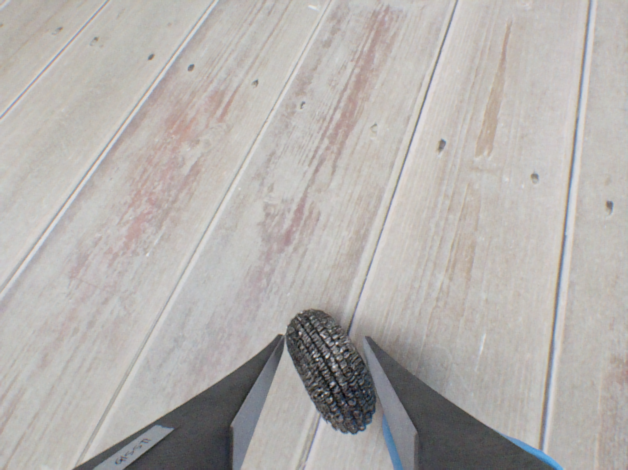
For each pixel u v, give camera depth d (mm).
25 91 288
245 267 215
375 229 221
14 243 231
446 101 259
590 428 171
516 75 266
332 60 283
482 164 236
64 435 183
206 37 303
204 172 246
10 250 229
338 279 209
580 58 269
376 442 174
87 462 52
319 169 241
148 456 54
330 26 300
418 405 75
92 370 196
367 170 239
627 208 217
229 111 267
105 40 309
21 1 339
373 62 280
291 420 180
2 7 336
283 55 289
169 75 286
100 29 315
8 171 256
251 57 290
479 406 178
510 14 293
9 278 221
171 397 188
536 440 171
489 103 256
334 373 122
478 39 283
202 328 202
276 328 199
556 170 231
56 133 268
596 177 227
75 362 198
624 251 206
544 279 202
